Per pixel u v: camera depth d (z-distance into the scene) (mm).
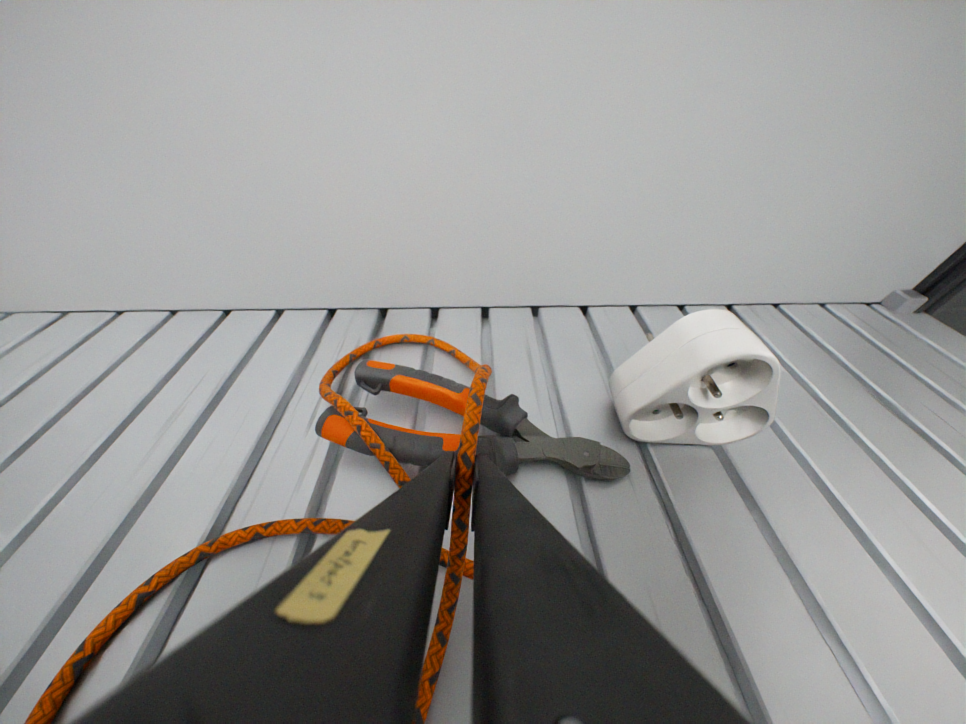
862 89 202
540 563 63
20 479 186
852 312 317
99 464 194
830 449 208
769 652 137
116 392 233
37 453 198
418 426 230
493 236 263
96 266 269
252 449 203
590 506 180
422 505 83
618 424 219
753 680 131
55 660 133
